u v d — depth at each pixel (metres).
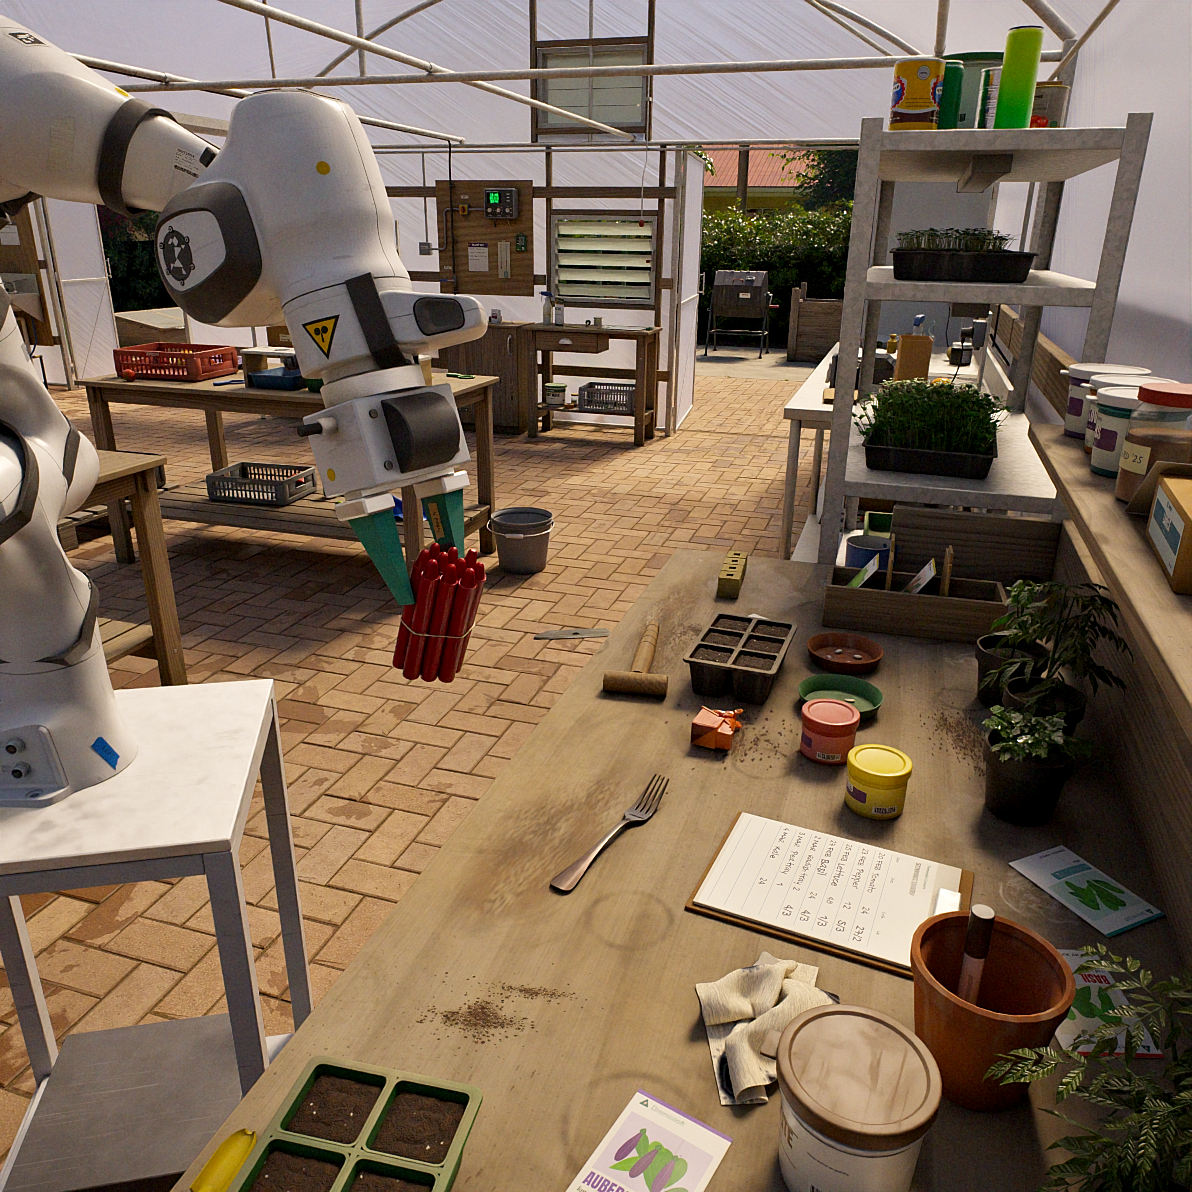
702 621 1.516
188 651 3.396
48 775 1.031
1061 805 1.037
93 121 0.712
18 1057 1.731
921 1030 0.684
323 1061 0.637
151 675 3.209
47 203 8.193
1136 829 0.988
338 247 0.598
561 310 6.731
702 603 1.590
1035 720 1.008
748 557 1.820
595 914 0.861
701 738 1.136
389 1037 0.726
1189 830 0.835
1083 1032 0.529
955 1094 0.673
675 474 6.006
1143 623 0.685
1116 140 1.485
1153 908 0.877
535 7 6.409
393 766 2.695
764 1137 0.650
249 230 0.608
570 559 4.412
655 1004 0.761
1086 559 1.428
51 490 0.958
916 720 1.215
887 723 1.207
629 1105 0.672
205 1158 0.630
